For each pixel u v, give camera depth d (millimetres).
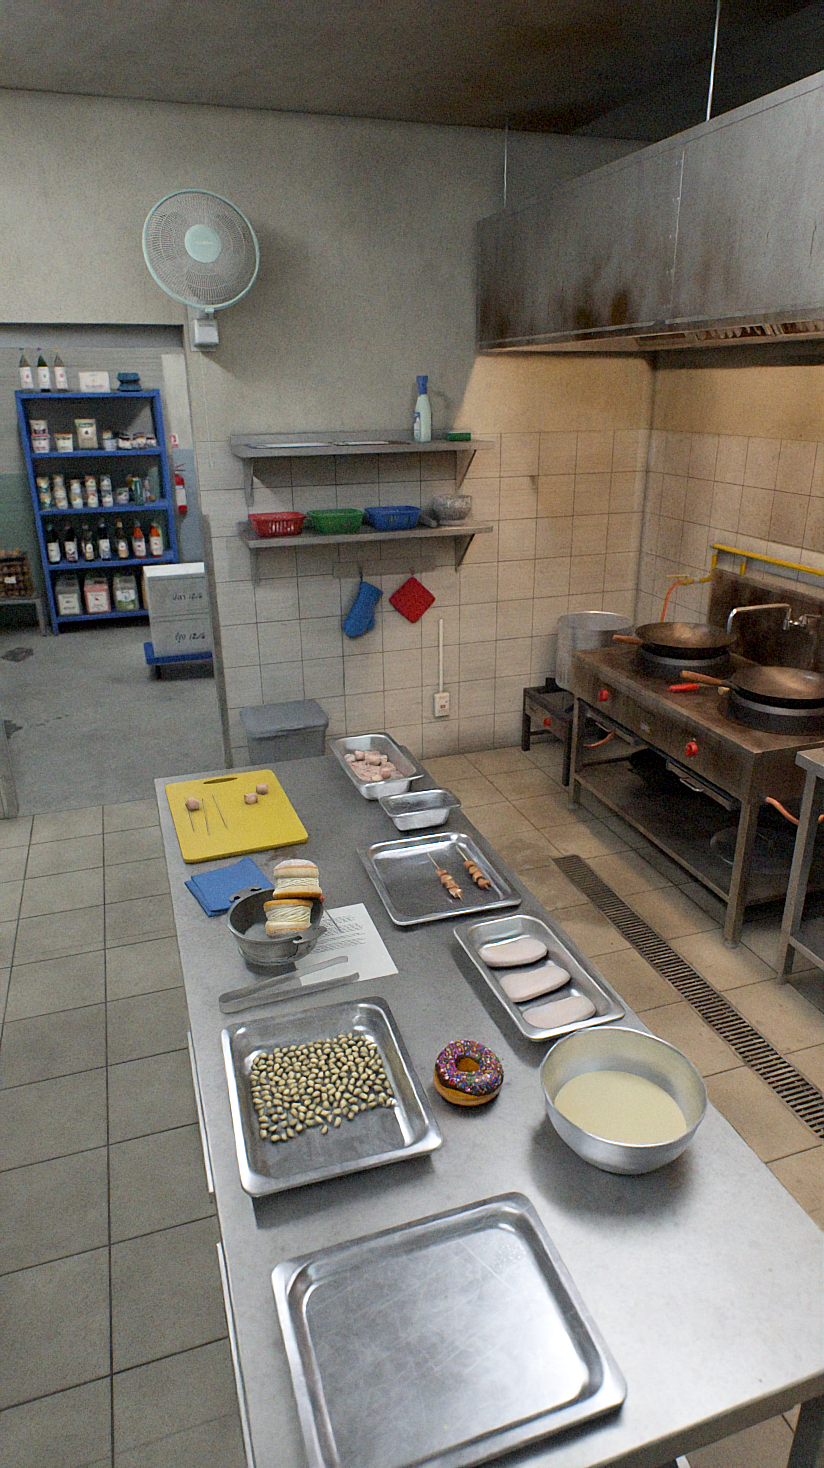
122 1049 2608
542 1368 932
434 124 3597
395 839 1980
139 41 2706
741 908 2987
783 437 3518
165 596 5690
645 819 3543
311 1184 1151
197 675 5969
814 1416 1043
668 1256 1051
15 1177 2189
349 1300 1003
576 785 4005
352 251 3662
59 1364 1769
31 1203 2119
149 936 3143
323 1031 1409
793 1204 1116
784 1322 976
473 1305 997
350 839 2022
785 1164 2203
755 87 3189
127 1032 2676
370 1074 1325
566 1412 875
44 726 5099
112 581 7374
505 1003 1422
